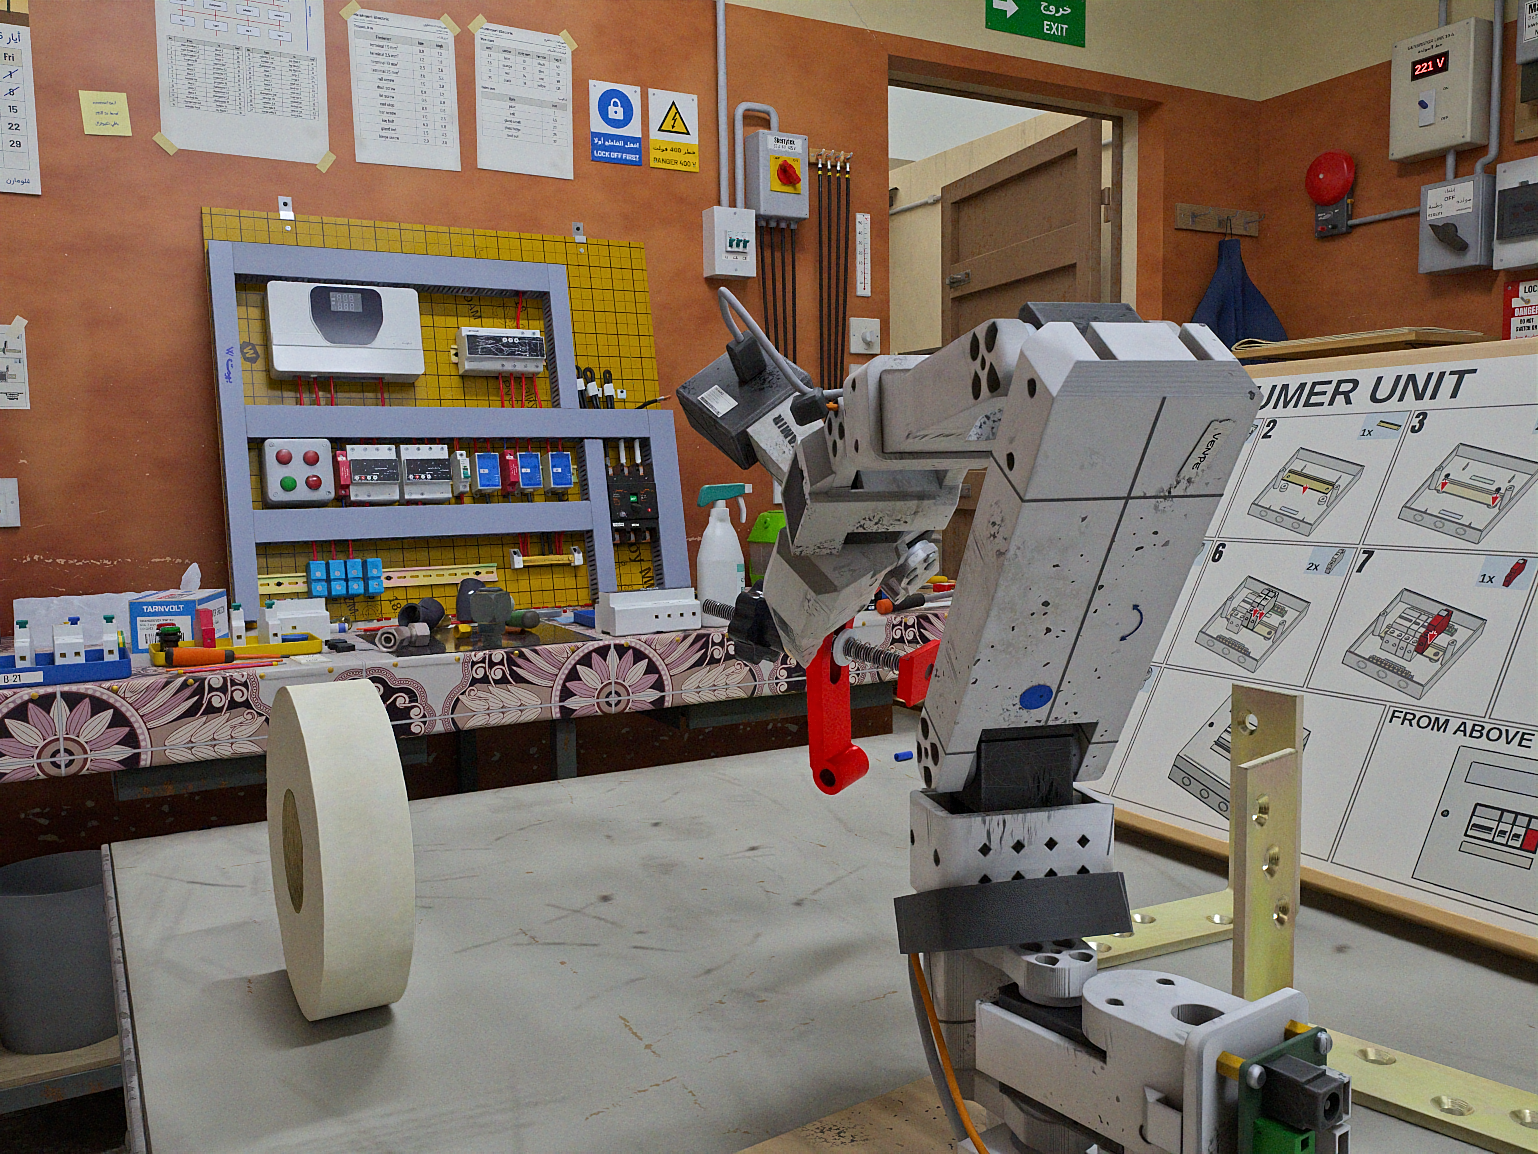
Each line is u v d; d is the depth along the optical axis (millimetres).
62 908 1799
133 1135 426
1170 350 288
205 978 557
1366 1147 406
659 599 2194
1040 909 345
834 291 3081
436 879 687
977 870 354
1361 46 3455
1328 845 636
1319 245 3602
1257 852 461
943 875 355
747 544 3011
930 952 378
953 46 3202
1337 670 679
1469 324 3235
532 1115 433
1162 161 3583
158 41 2337
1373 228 3453
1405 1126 418
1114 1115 312
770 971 554
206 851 745
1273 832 469
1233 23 3674
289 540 2323
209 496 2432
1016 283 4316
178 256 2378
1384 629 668
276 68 2437
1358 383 760
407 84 2557
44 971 1804
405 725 1936
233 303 2327
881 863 702
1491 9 3145
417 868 706
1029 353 290
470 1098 446
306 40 2460
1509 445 660
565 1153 409
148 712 1761
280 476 2315
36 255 2267
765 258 2982
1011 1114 353
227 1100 448
